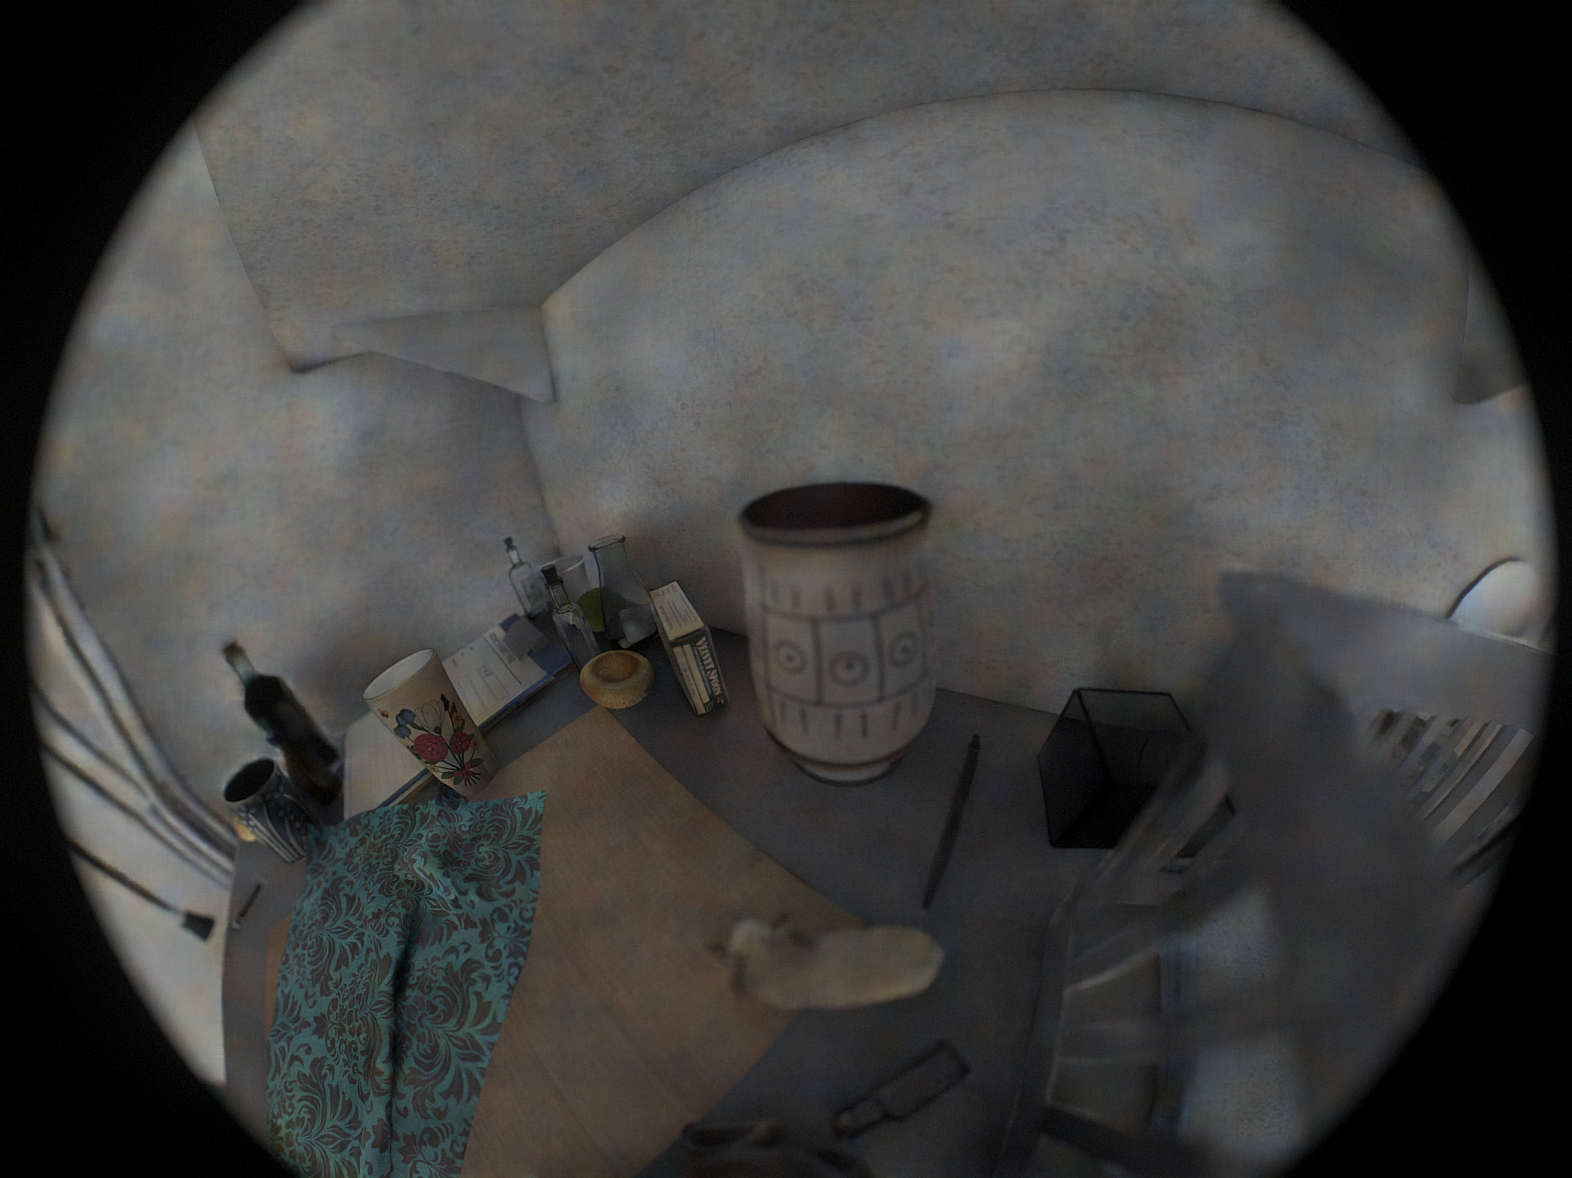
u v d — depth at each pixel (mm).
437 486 372
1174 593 165
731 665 361
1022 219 116
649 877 171
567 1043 77
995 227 127
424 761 179
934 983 109
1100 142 65
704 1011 104
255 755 141
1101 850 144
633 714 305
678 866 178
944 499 230
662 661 375
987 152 100
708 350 260
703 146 131
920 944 98
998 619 249
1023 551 217
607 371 325
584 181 137
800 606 155
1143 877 102
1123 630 196
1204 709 62
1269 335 67
